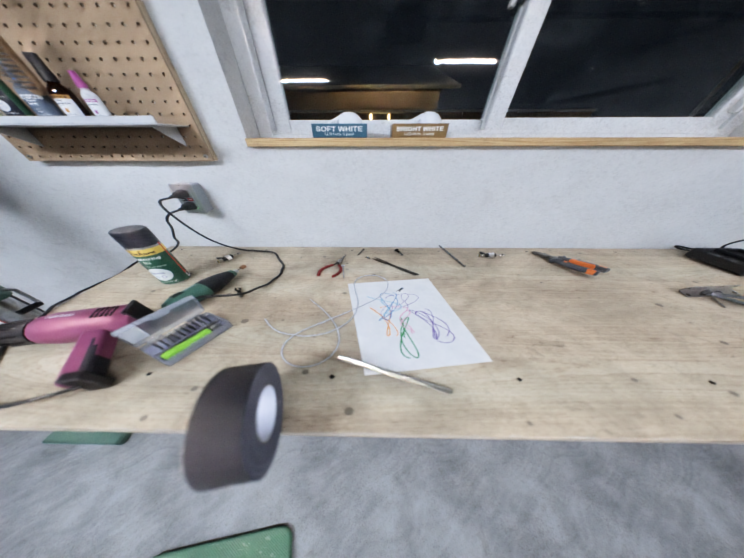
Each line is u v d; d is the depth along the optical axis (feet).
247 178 2.007
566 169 1.901
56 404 1.028
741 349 1.292
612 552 2.162
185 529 2.295
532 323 1.478
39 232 2.523
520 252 2.417
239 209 2.253
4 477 2.652
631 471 2.691
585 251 2.437
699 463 2.757
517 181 1.987
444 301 1.681
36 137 1.716
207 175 1.992
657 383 1.112
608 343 1.332
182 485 2.588
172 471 2.698
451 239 2.503
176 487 2.573
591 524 2.320
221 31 1.443
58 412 0.998
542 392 1.073
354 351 1.284
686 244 2.503
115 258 2.826
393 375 1.128
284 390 1.084
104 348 1.166
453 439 2.982
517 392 1.074
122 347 1.312
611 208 2.176
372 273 2.039
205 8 1.301
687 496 2.501
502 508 2.422
